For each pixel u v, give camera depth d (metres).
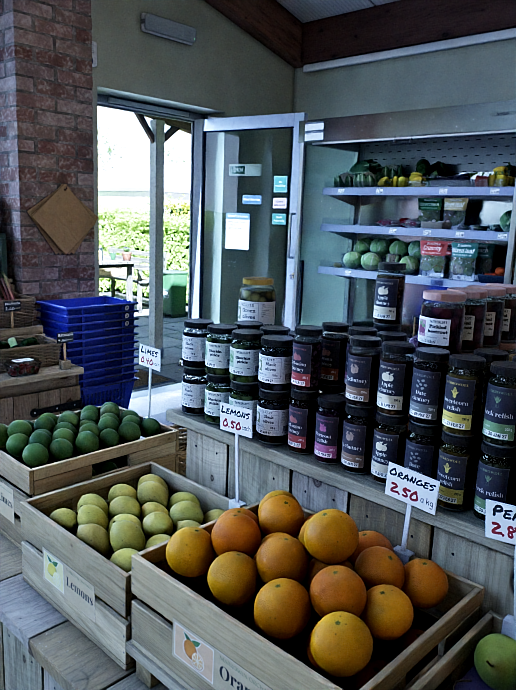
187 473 1.473
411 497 0.983
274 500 1.029
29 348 2.887
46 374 2.854
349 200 4.510
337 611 0.802
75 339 3.221
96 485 1.347
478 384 0.945
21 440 1.416
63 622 1.144
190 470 1.464
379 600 0.827
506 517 0.869
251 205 4.995
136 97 4.198
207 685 0.873
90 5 3.400
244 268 5.054
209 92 4.506
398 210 4.366
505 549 0.912
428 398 0.994
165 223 9.735
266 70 4.872
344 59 4.716
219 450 1.384
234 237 4.672
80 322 3.226
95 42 3.759
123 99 4.264
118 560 1.060
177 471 1.607
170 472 1.400
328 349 1.214
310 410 1.181
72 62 3.379
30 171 3.311
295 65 5.031
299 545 0.897
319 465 1.152
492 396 0.919
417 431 1.011
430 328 1.051
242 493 1.347
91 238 3.635
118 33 3.916
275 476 1.272
